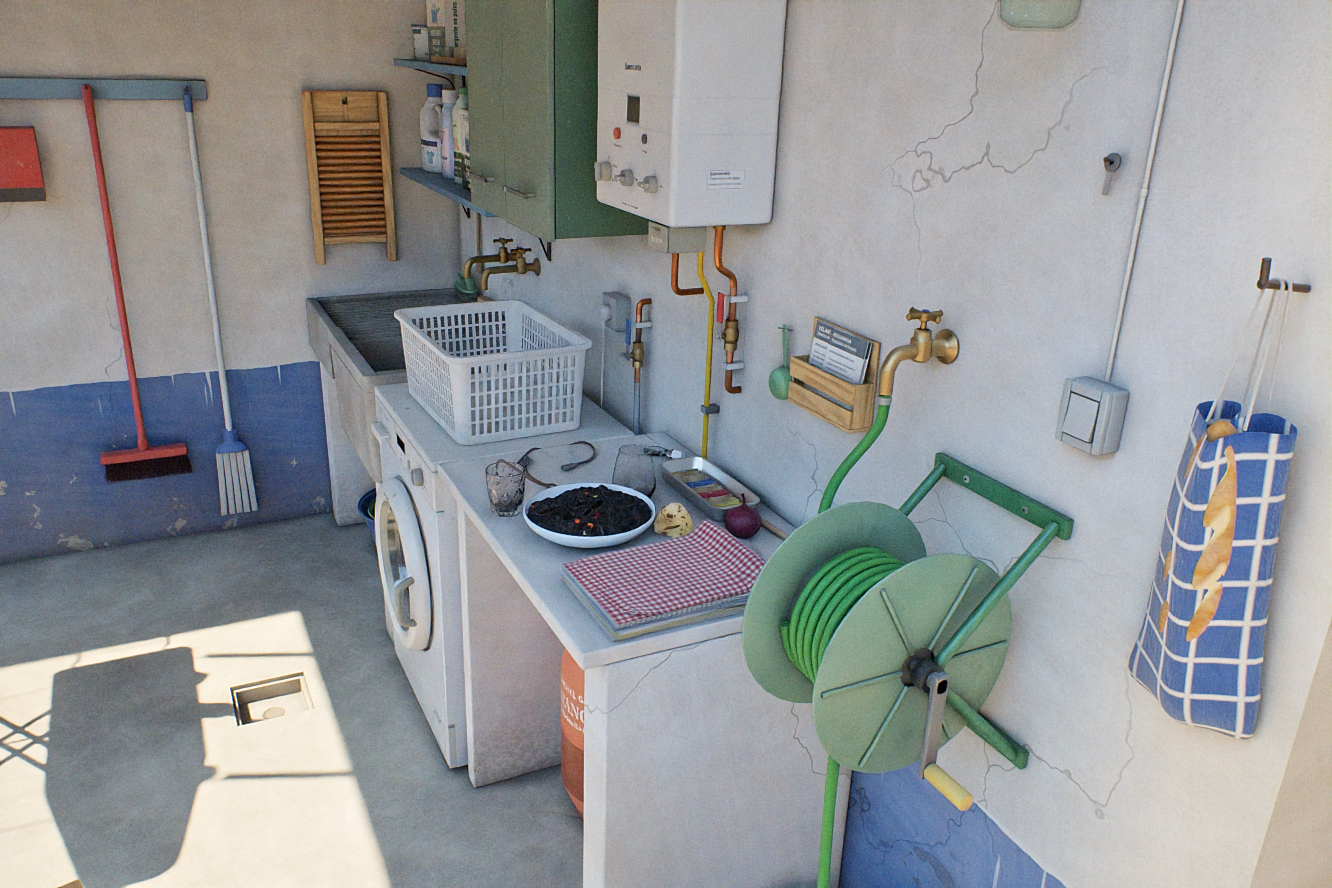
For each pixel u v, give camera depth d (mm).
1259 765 1209
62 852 2338
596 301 2800
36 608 3308
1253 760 1215
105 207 3296
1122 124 1258
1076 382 1325
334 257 3722
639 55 1896
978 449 1557
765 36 1834
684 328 2361
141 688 2927
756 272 2052
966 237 1520
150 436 3649
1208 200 1171
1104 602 1381
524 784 2602
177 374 3620
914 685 1448
